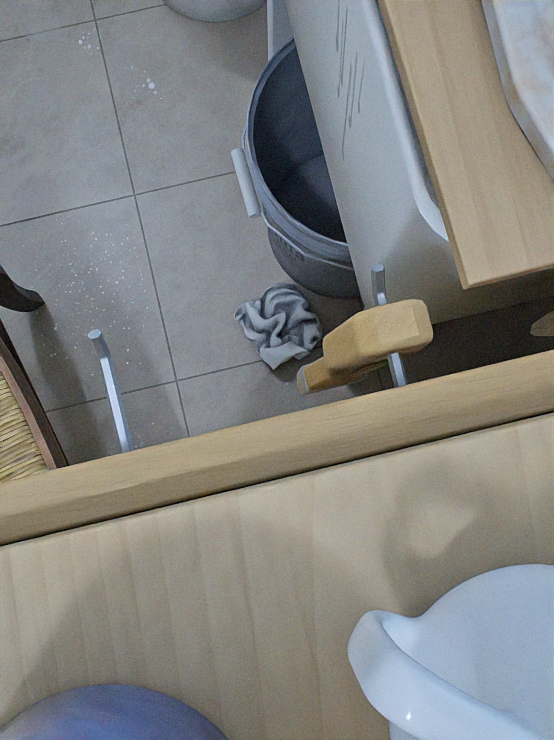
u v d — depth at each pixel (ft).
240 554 0.595
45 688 0.583
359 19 1.236
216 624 0.589
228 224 4.057
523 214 1.105
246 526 0.598
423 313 0.730
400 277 1.556
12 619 0.589
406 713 0.339
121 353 3.971
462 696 0.342
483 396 0.698
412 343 0.718
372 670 0.361
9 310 4.000
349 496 0.601
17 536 0.683
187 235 4.050
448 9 1.145
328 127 2.001
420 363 3.962
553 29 1.076
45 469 2.400
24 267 4.029
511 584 0.480
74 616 0.590
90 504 0.686
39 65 4.171
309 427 0.694
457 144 1.118
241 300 4.005
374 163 1.429
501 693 0.395
